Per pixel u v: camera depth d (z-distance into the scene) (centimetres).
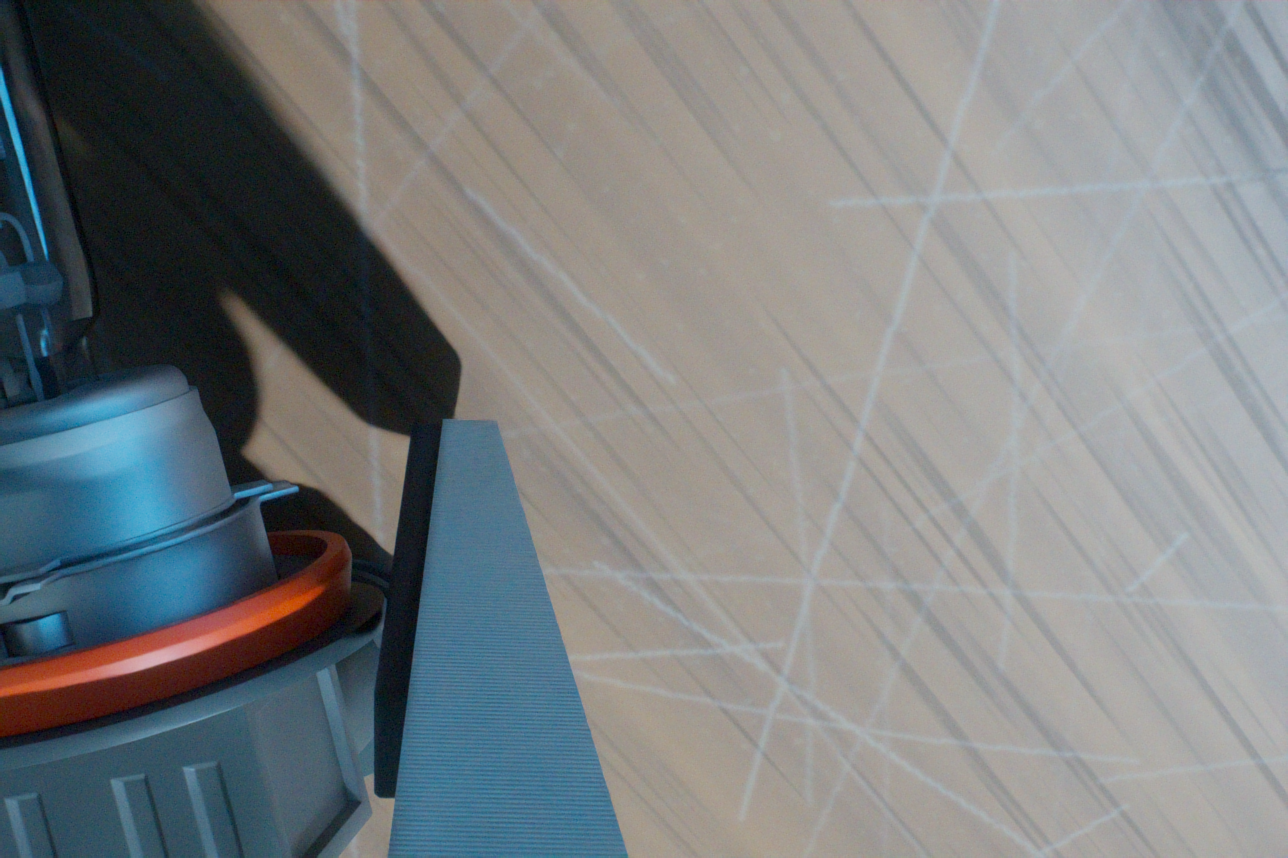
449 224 13.4
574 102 12.8
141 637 11.4
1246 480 14.3
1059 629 15.1
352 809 13.0
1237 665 15.2
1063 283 13.4
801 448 14.3
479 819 9.5
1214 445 14.1
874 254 13.4
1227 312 13.5
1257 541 14.6
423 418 14.3
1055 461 14.2
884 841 16.5
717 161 13.0
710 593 15.1
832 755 15.9
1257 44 12.4
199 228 13.5
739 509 14.6
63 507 11.8
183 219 13.4
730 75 12.7
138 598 11.8
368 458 14.5
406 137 13.0
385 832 16.6
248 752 11.7
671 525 14.7
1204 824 16.2
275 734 12.2
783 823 16.4
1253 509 14.4
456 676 10.6
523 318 13.8
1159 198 13.0
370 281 13.6
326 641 12.1
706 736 15.9
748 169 13.0
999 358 13.8
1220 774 15.9
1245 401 13.9
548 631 11.1
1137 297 13.5
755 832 16.5
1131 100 12.7
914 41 12.5
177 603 11.9
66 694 11.3
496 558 11.9
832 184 13.1
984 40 12.5
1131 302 13.5
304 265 13.6
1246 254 13.2
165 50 12.7
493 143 13.0
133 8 12.6
